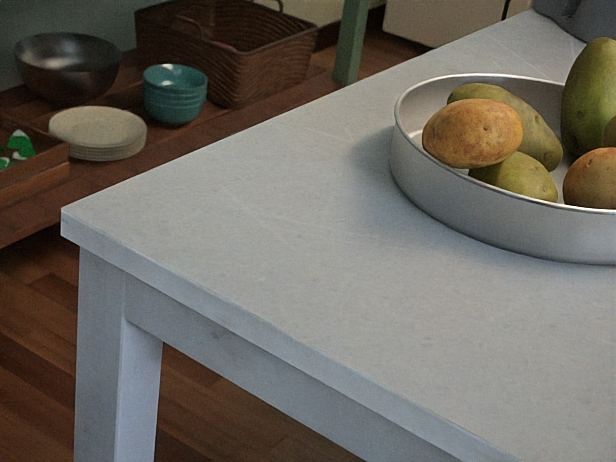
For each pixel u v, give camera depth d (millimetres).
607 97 924
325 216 812
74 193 2127
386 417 646
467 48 1197
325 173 875
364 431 675
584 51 940
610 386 669
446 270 766
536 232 786
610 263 802
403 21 3876
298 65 2730
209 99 2611
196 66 2589
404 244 790
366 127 968
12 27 2524
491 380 658
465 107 782
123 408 832
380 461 676
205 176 842
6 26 2507
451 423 618
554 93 997
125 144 2230
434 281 750
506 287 757
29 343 2110
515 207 782
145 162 2286
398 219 823
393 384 641
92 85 2414
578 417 637
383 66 3735
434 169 815
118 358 804
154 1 2928
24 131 2336
